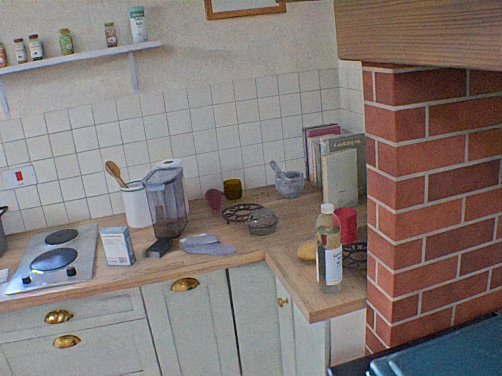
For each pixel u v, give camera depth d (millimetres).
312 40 1929
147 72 1821
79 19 1701
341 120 2060
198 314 1535
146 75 1824
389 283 979
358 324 1141
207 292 1517
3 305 1322
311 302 1132
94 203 1922
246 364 1640
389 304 993
